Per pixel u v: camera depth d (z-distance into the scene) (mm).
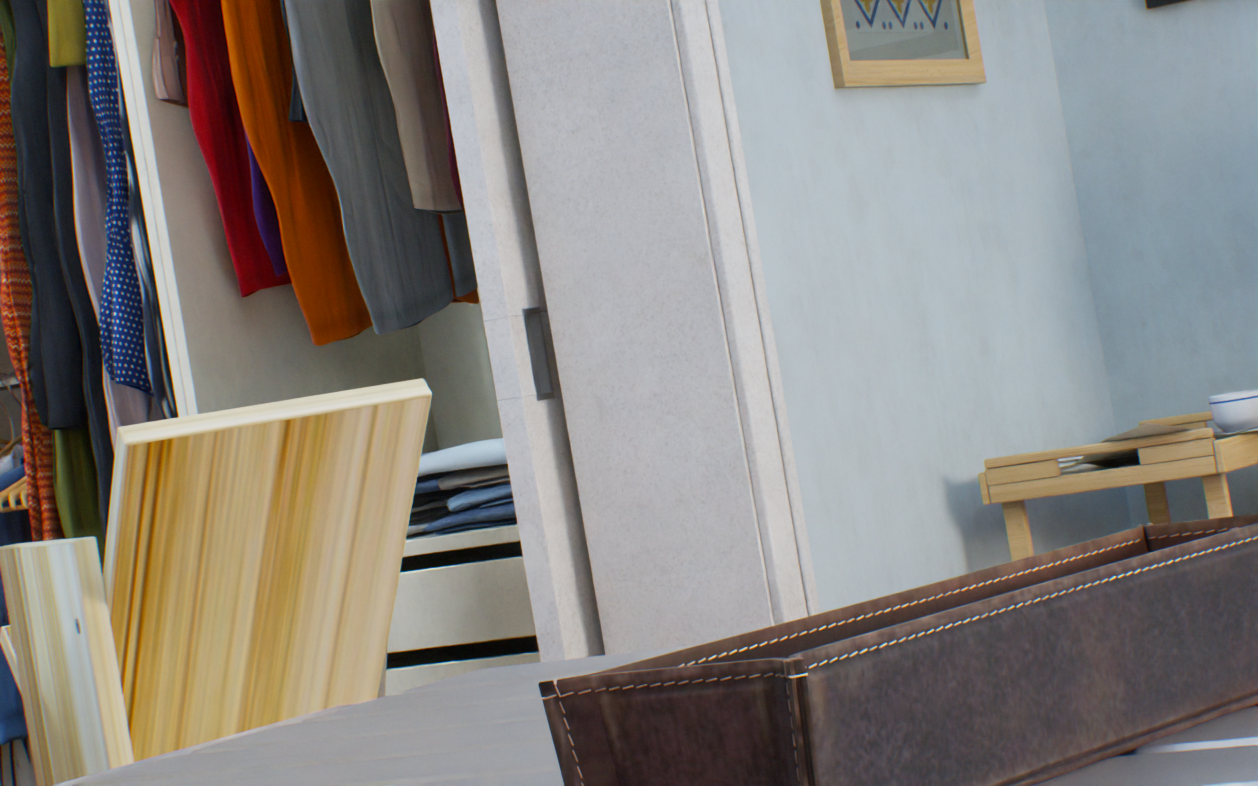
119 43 5020
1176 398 5075
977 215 4834
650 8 4196
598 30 4238
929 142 4738
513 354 4292
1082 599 713
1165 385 5082
